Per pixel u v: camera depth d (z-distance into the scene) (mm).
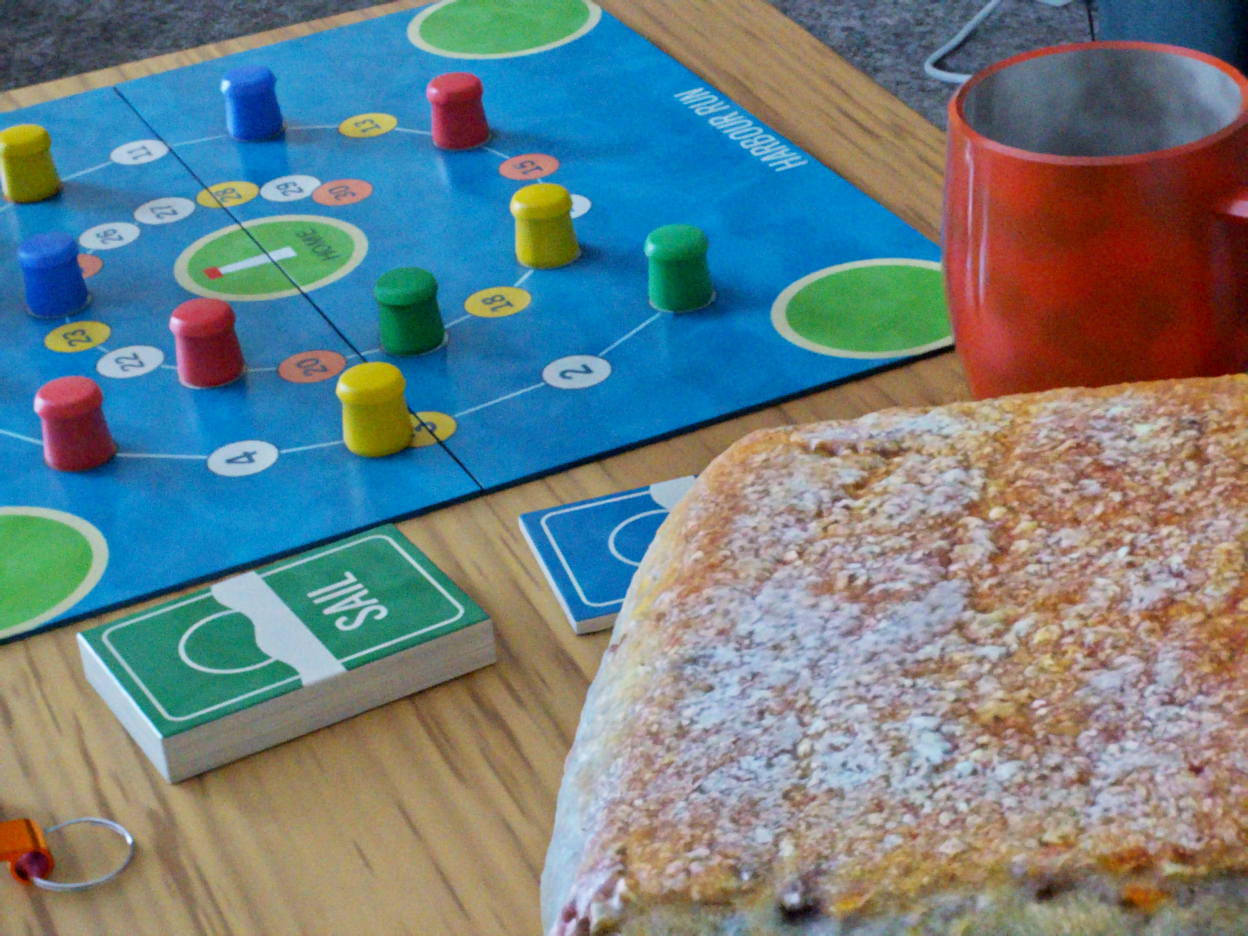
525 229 957
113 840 723
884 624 582
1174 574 574
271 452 874
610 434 864
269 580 791
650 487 832
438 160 1040
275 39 1159
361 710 758
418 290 909
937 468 628
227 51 1153
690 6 1148
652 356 903
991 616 578
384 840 713
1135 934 502
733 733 561
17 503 862
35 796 742
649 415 872
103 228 1018
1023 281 782
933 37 2239
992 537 602
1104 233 769
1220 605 560
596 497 830
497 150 1043
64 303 962
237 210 1020
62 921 697
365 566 793
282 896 698
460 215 1000
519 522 827
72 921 697
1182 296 778
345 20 1169
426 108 1080
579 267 959
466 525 834
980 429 641
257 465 868
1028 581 587
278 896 698
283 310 952
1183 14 1509
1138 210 766
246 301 960
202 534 838
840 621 587
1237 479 597
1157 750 527
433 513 841
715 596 606
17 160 1036
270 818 725
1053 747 535
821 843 526
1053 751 533
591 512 823
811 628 587
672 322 920
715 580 612
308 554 801
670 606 610
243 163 1054
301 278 971
